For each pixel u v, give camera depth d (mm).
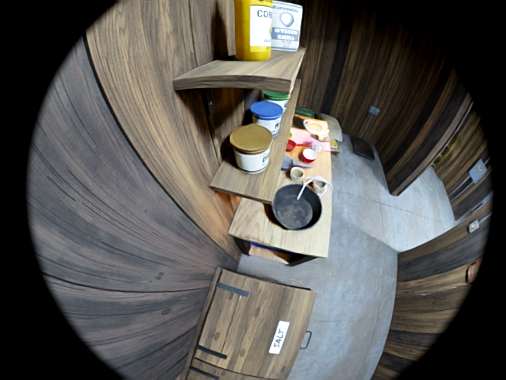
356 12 754
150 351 166
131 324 144
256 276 1328
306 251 730
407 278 975
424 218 1590
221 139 456
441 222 1490
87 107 70
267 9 136
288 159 1054
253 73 168
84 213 94
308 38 1442
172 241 307
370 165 2212
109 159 125
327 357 752
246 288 654
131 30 64
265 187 449
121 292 145
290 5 279
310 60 1756
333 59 1673
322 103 2446
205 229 496
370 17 713
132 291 176
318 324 1013
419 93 1027
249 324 543
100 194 119
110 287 121
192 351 411
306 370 680
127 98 123
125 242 168
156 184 230
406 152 1524
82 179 88
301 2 924
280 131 606
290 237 774
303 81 2115
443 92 549
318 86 2104
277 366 387
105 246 126
